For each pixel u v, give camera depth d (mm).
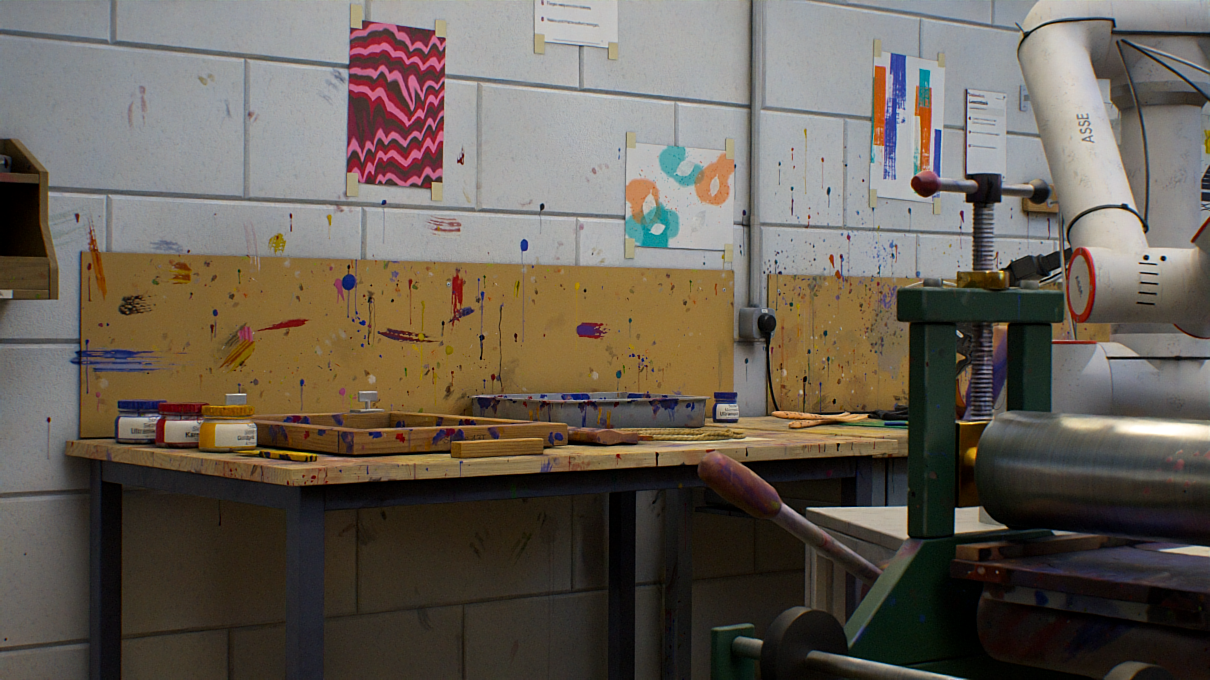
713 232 4165
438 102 3724
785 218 4299
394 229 3668
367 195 3630
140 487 3355
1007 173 4765
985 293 1721
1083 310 2044
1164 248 2060
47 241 3069
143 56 3347
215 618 3444
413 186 3691
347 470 2735
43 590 3247
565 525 3928
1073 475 1606
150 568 3366
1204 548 1762
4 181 3042
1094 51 2268
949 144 4632
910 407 1697
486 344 3796
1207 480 1509
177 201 3391
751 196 4219
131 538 3343
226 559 3456
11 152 3164
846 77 4413
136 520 3349
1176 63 2266
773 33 4271
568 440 3249
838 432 3651
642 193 4041
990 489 1677
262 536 3501
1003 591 1634
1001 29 4751
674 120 4102
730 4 4191
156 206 3366
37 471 3238
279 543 3522
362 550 3632
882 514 2381
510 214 3840
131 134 3335
